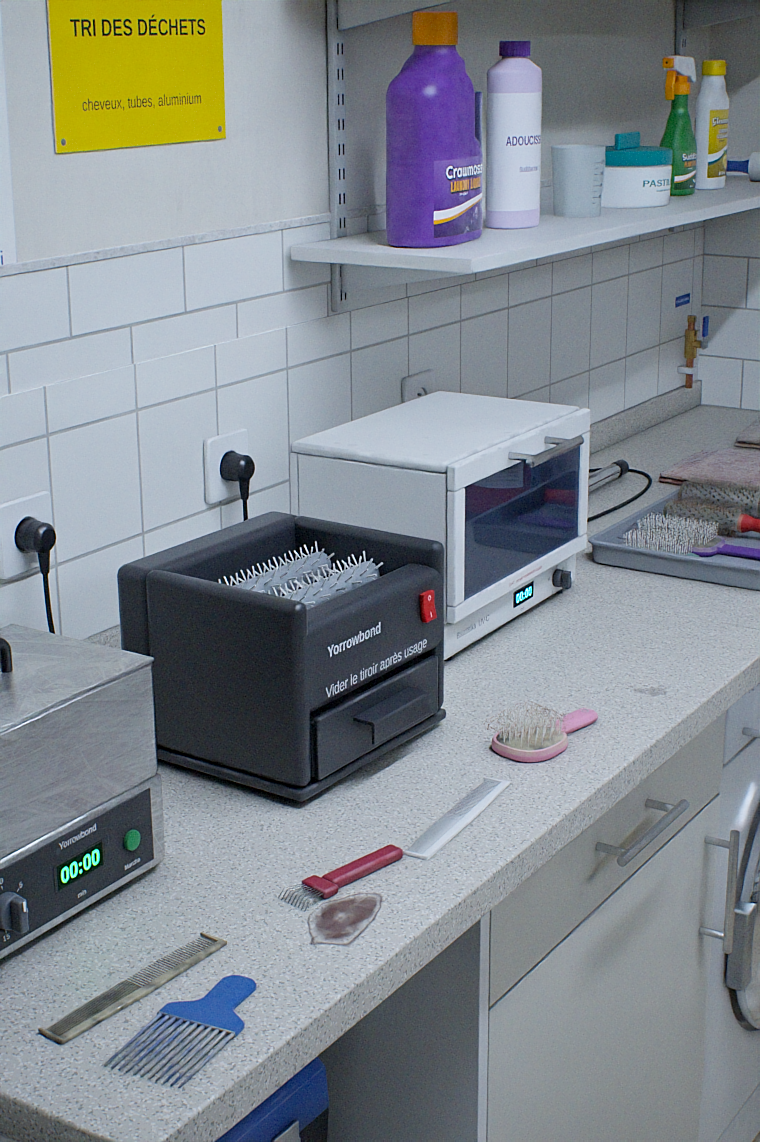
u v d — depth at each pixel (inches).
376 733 66.38
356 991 53.41
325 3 86.17
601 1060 76.94
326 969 54.12
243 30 81.03
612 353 120.87
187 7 77.19
